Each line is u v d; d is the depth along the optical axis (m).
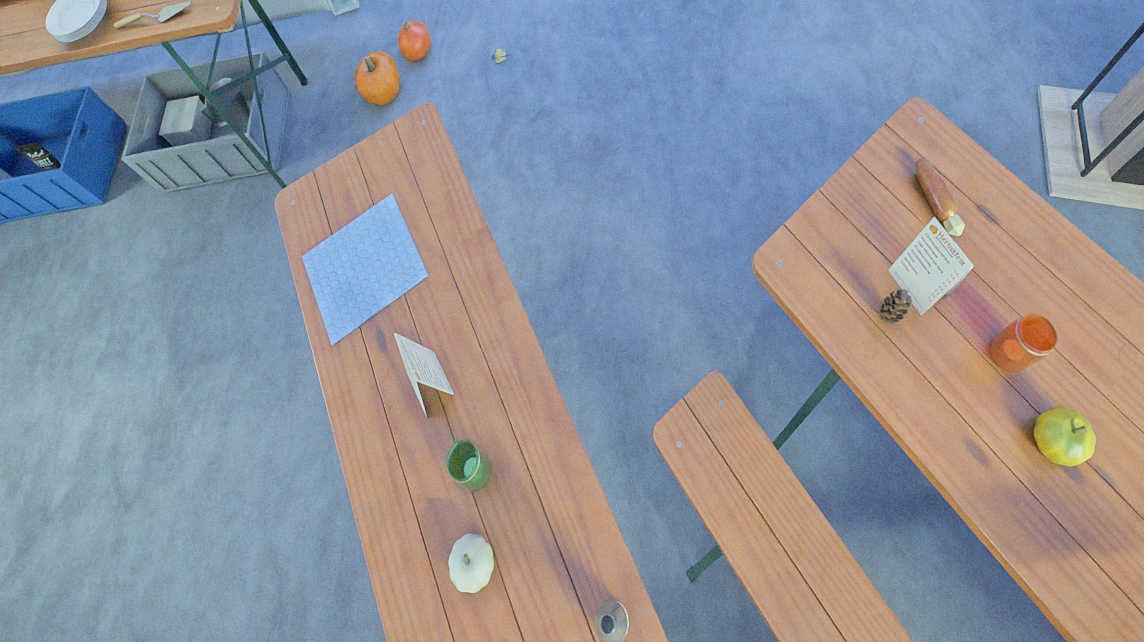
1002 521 1.007
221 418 2.113
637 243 2.172
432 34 2.706
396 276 1.332
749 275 2.071
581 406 1.969
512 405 1.190
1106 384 1.069
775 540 1.314
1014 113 2.184
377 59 2.495
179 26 1.753
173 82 2.548
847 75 2.339
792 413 1.876
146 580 1.928
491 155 2.406
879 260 1.210
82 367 2.265
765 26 2.484
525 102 2.488
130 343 2.279
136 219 2.509
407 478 1.161
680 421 1.438
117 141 2.659
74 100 2.570
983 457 1.048
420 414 1.207
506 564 1.079
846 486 1.777
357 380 1.253
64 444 2.151
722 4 2.559
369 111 2.577
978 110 2.207
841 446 1.821
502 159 2.391
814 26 2.452
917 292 1.149
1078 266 1.156
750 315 2.016
